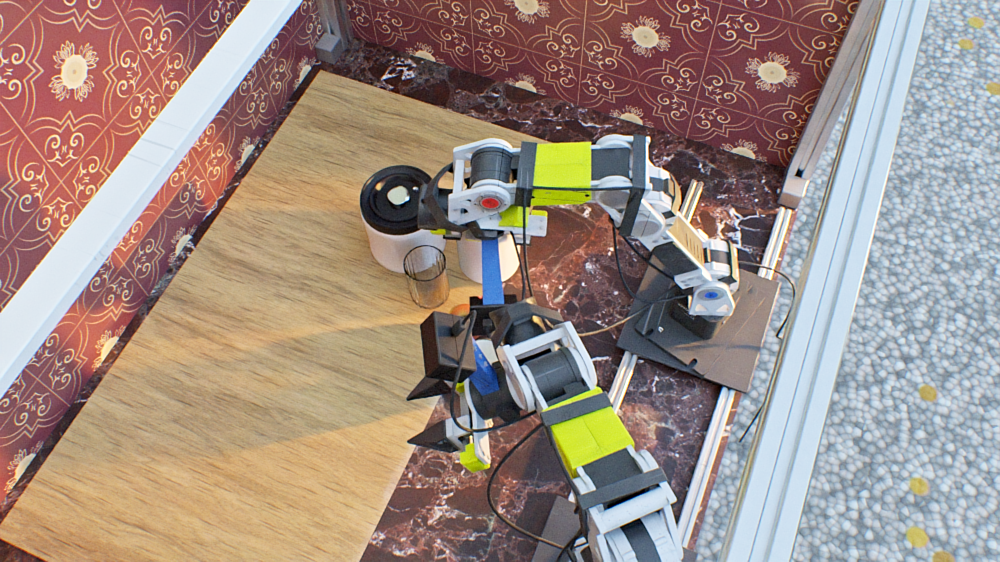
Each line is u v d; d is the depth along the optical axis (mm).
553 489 1240
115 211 696
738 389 1284
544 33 1484
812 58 1303
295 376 1336
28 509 1239
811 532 1984
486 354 1317
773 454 601
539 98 1611
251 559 1198
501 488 1243
